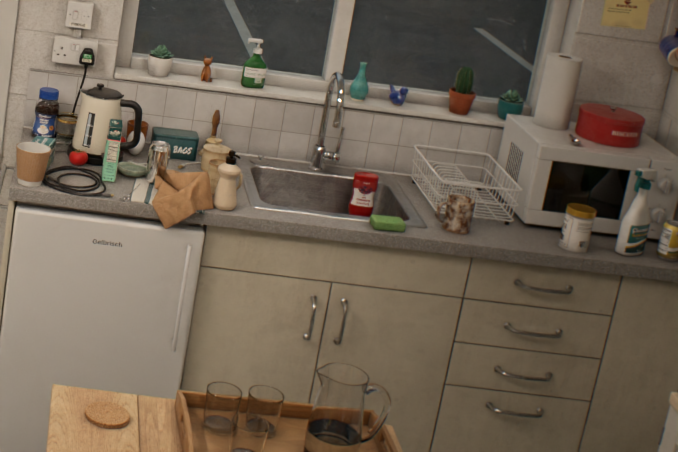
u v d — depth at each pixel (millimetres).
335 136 4297
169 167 4092
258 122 4295
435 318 3824
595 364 3843
